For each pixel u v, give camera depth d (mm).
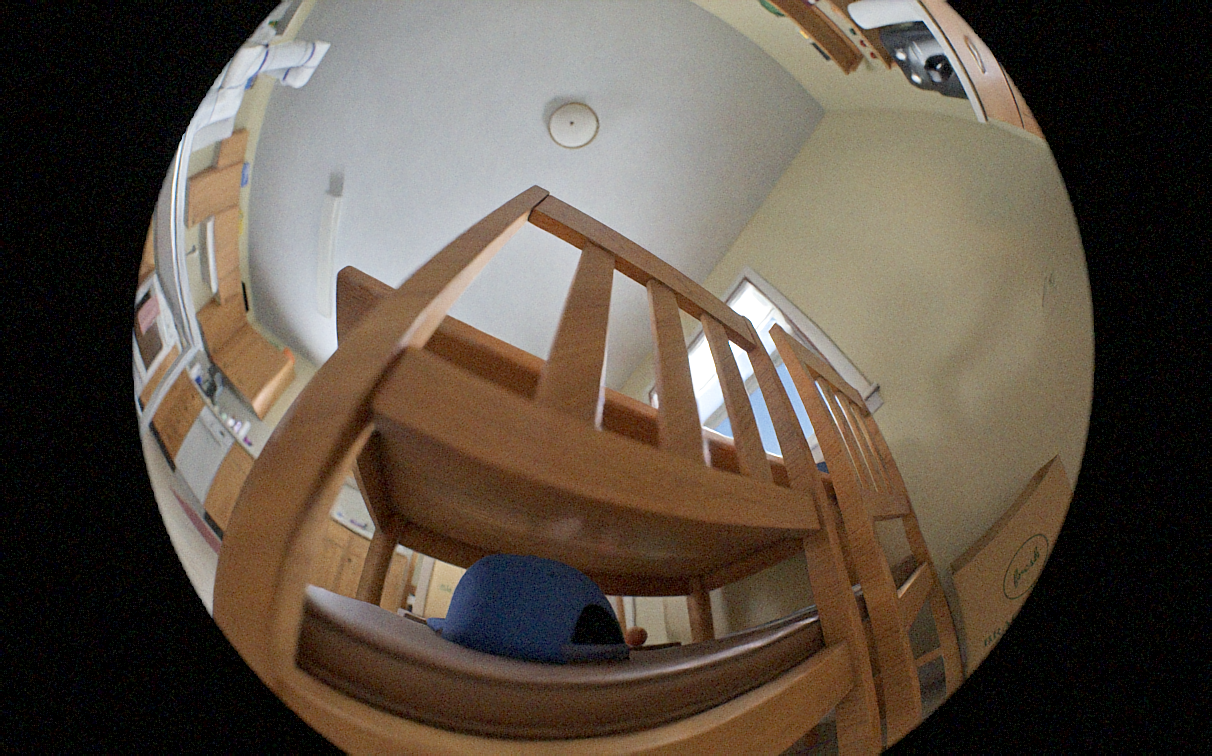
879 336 741
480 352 283
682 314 2142
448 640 140
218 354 1082
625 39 1094
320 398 76
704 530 167
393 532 506
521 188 1644
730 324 414
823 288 1050
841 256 993
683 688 85
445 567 709
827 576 177
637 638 658
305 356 2291
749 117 1372
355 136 1205
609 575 772
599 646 150
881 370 699
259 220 1270
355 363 95
